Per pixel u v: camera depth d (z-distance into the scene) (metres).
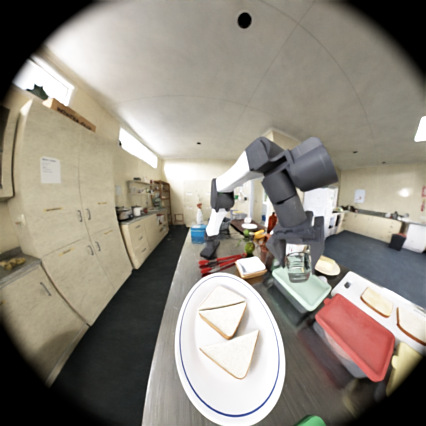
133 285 0.893
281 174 0.130
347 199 2.626
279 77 0.558
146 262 1.414
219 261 0.465
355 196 2.205
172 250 1.930
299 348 0.087
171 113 1.216
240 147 2.748
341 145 1.389
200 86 0.783
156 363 0.067
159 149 2.502
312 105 0.791
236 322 0.159
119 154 1.204
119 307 0.555
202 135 2.077
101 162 0.619
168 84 0.669
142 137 1.703
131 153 1.522
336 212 2.067
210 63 0.481
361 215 1.889
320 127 1.168
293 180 0.118
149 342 0.367
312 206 1.938
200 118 1.459
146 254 1.468
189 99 0.985
